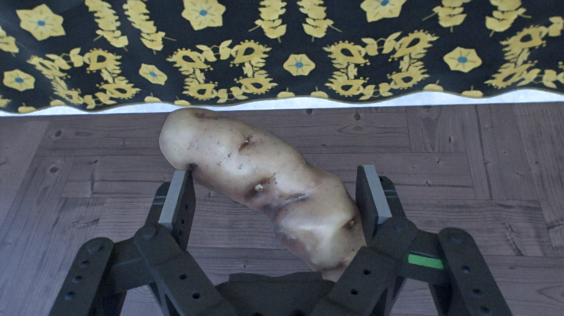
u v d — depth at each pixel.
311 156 0.469
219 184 0.195
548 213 0.400
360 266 0.138
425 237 0.161
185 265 0.140
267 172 0.194
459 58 0.445
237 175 0.192
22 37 0.454
